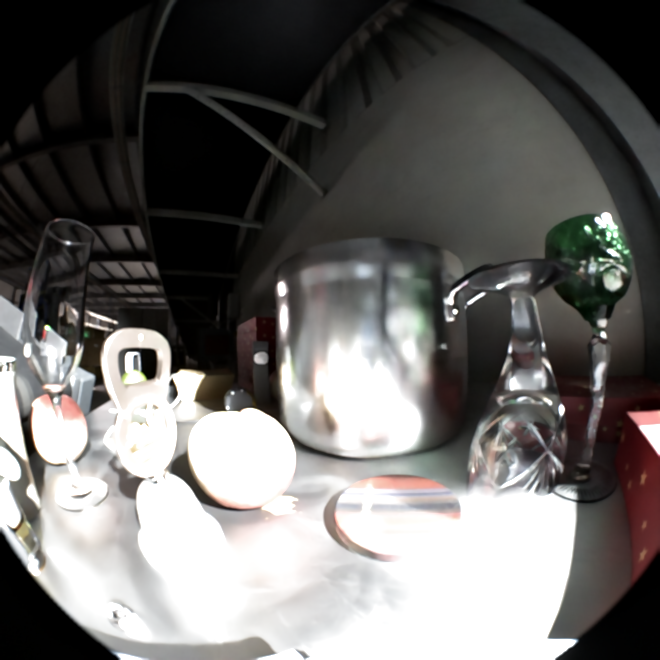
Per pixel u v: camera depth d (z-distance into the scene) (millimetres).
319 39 513
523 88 223
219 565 72
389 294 211
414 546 85
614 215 179
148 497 68
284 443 145
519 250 407
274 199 2090
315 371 229
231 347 3899
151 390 89
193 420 311
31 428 61
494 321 478
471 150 456
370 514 118
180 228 2064
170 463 174
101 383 4451
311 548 97
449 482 156
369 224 863
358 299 214
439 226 597
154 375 4718
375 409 207
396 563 81
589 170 194
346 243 215
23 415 79
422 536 91
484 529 91
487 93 331
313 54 627
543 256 358
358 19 359
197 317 5227
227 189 1728
